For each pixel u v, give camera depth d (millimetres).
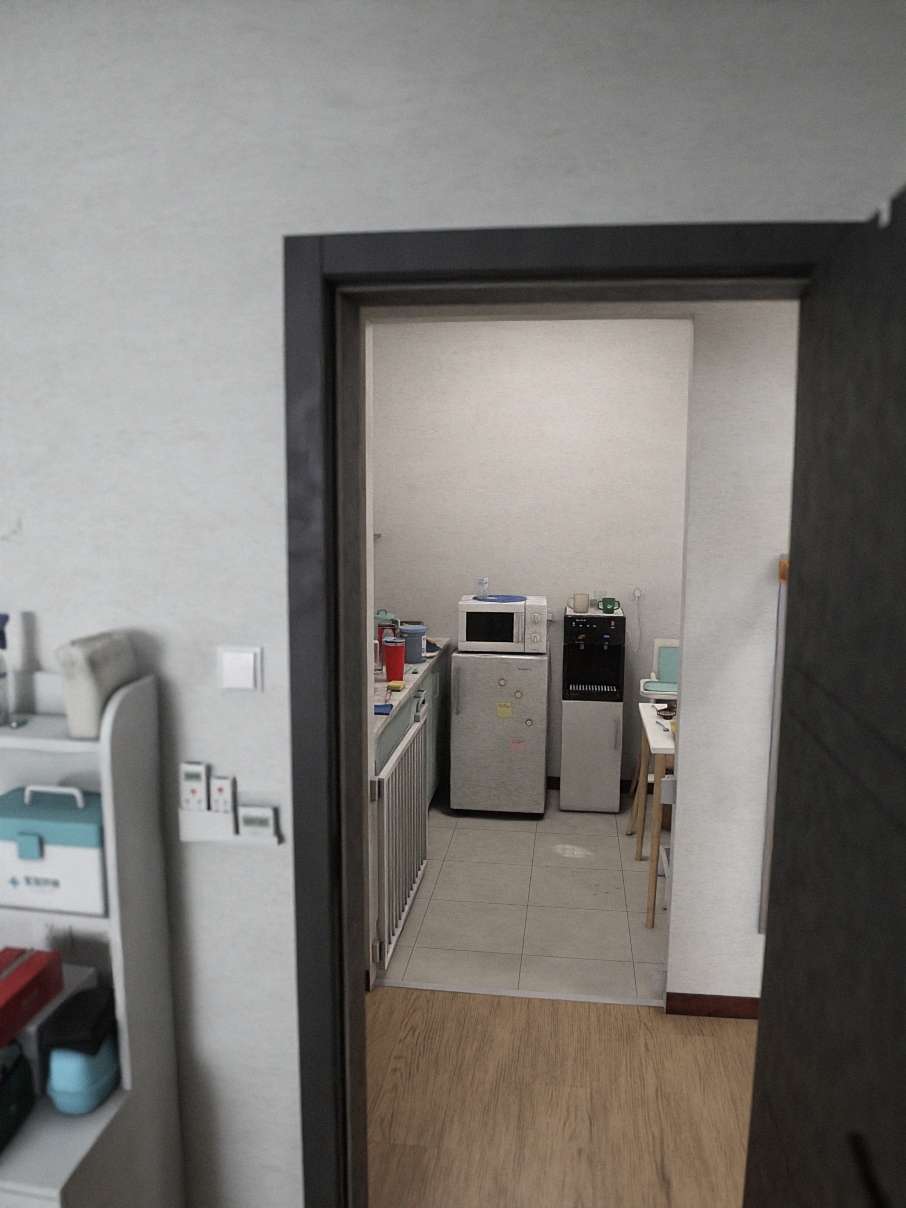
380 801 3023
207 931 1757
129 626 1698
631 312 2661
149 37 1553
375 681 3942
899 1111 956
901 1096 953
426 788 3929
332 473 1636
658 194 1471
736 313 2620
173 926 1767
